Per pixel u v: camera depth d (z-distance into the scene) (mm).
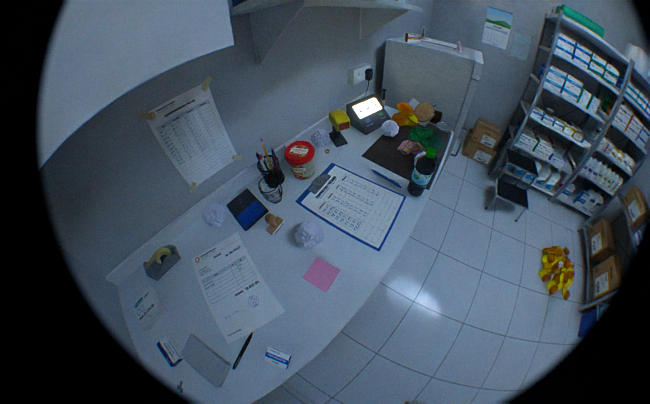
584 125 906
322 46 710
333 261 422
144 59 107
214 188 520
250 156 621
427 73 918
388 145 821
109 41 60
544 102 1280
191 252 365
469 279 884
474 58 758
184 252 356
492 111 1810
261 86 560
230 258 388
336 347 597
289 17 342
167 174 359
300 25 579
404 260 1103
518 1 1019
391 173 688
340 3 476
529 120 1497
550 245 831
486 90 1758
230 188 563
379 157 759
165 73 290
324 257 431
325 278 374
